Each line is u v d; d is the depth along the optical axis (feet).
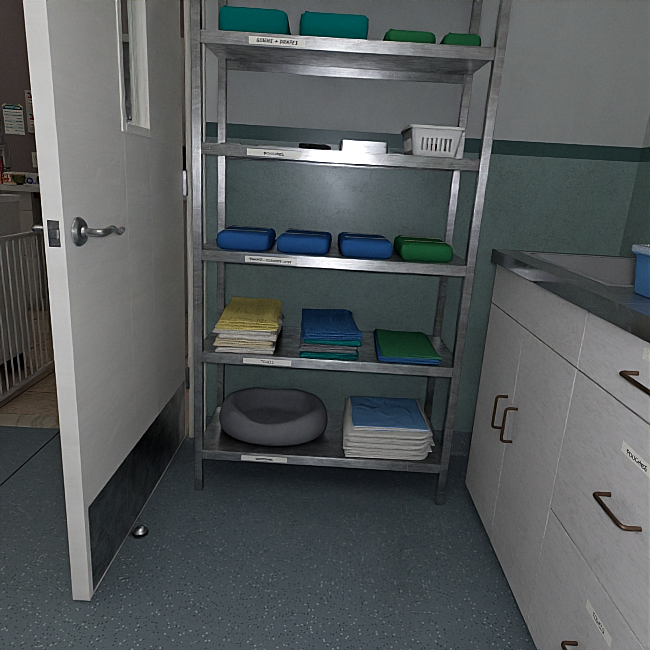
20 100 13.409
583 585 3.347
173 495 6.114
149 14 5.087
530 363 4.403
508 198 6.544
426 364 5.839
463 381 7.195
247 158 6.444
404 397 7.271
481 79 6.193
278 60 5.996
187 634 4.307
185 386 7.230
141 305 5.328
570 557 3.534
